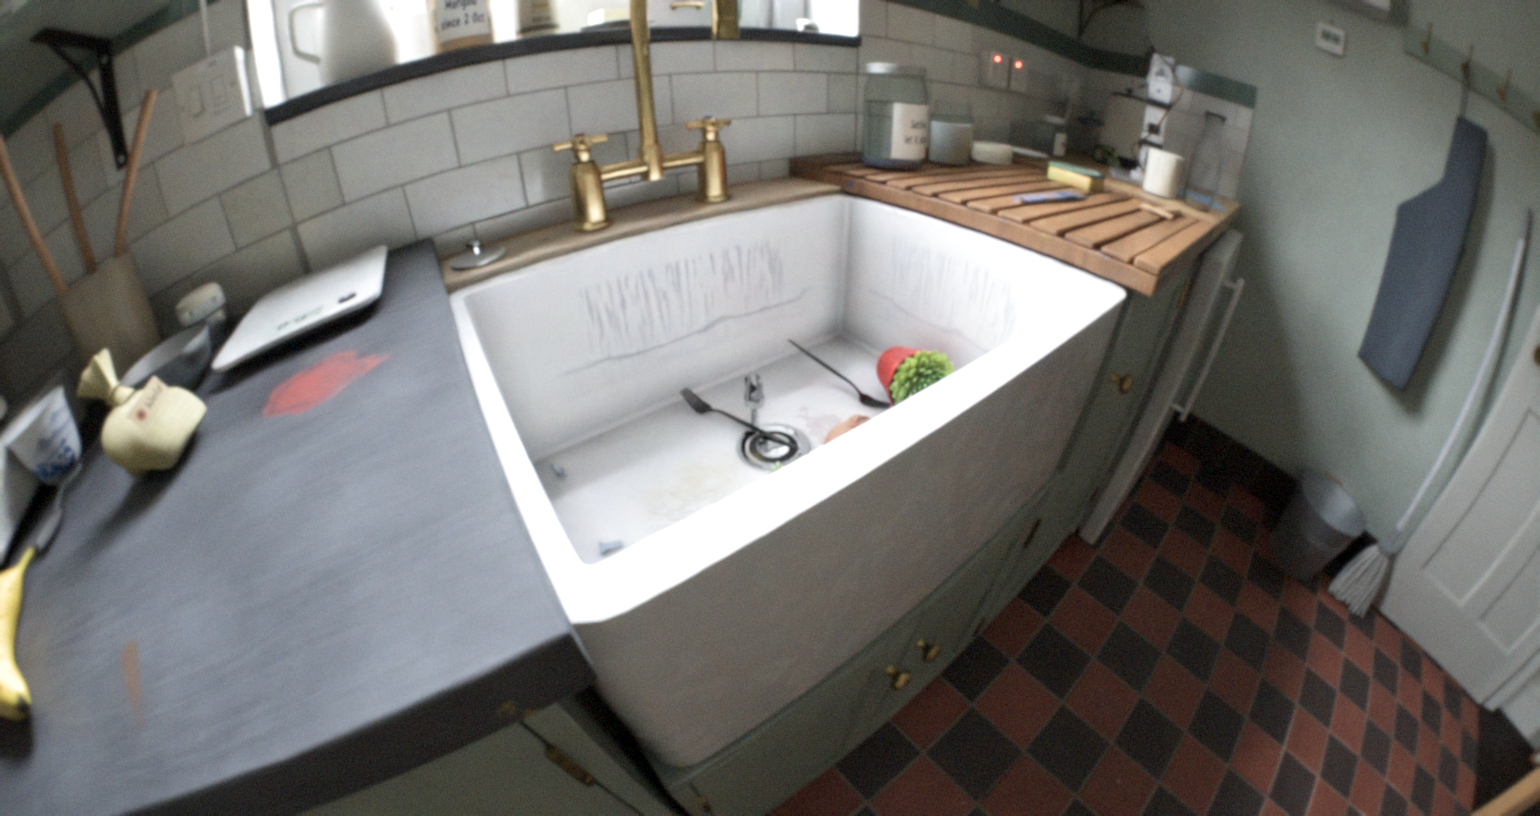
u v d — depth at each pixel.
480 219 0.558
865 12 0.709
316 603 0.131
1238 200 1.007
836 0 0.720
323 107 0.367
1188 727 0.729
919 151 0.690
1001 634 1.007
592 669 0.149
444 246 0.545
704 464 0.586
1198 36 0.864
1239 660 0.812
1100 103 1.247
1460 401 0.485
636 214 0.618
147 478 0.175
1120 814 0.627
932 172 0.721
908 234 0.639
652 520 0.517
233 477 0.181
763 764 0.473
